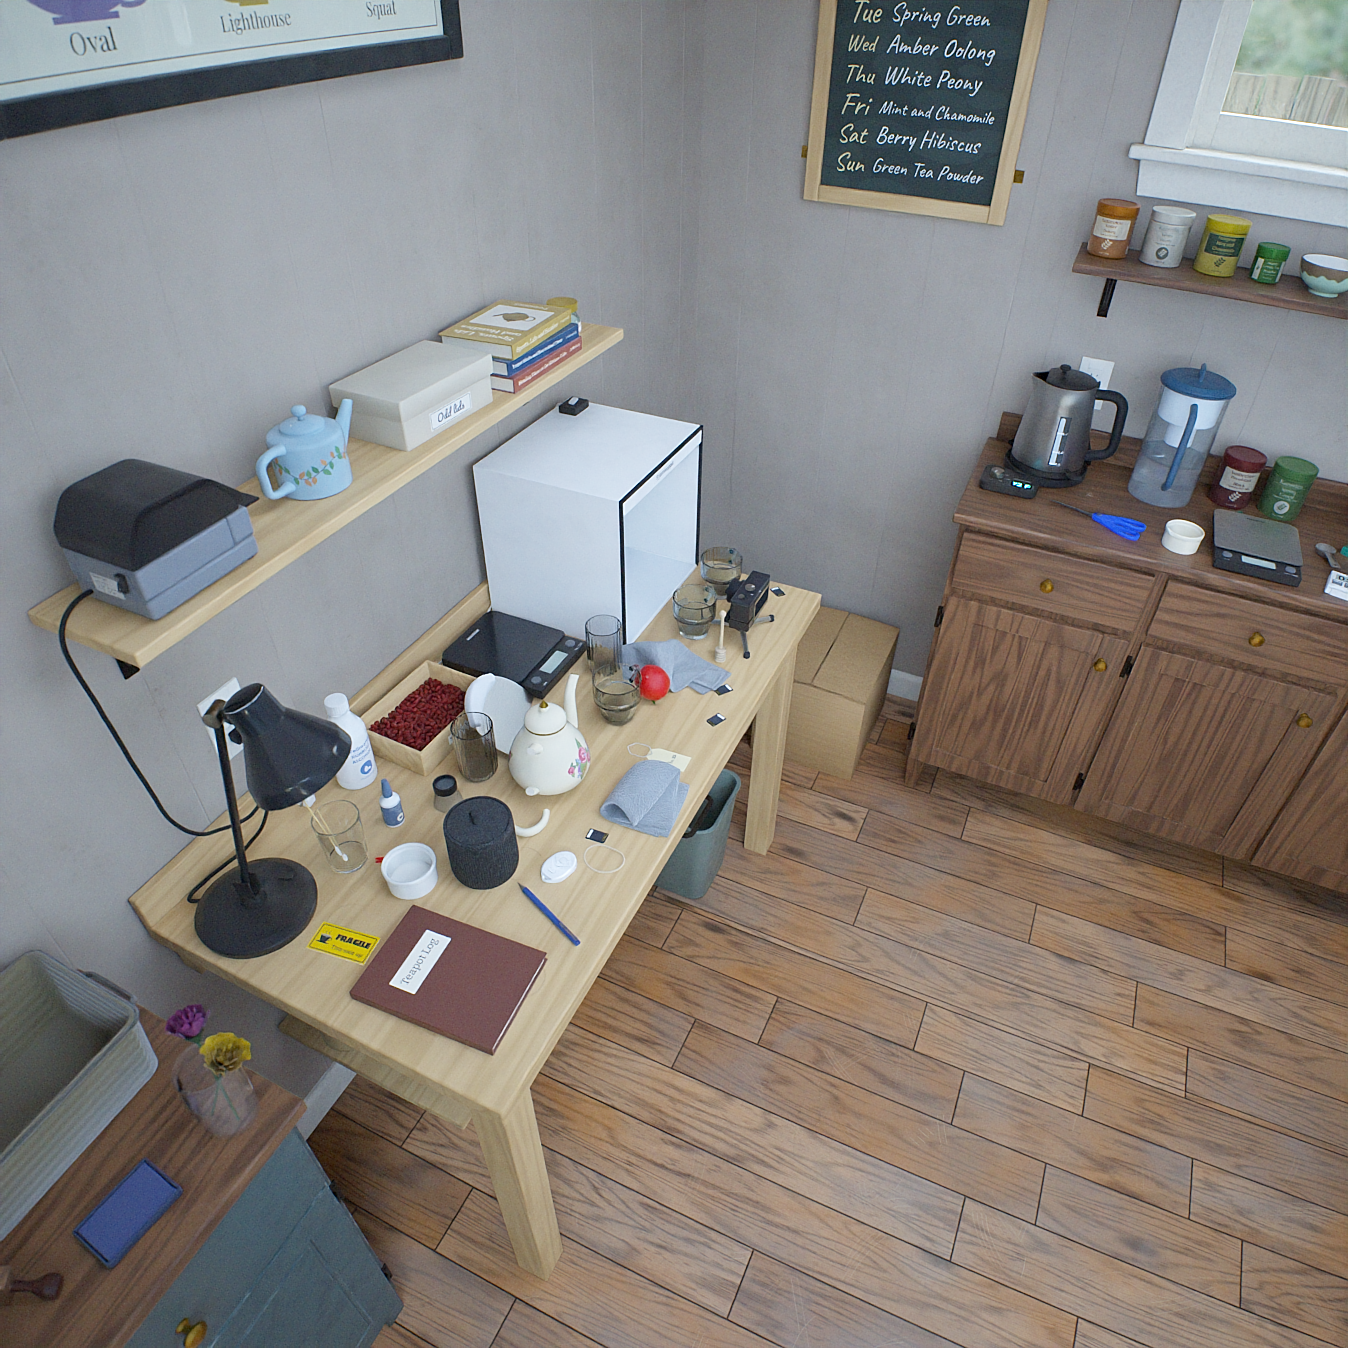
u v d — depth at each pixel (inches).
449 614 67.74
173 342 41.03
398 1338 59.00
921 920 86.05
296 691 55.48
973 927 85.49
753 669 67.10
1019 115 71.13
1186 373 73.20
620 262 76.59
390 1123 70.36
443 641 67.47
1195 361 76.86
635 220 76.80
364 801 56.46
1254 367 75.11
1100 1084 73.56
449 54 50.09
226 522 39.17
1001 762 90.06
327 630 56.53
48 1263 34.56
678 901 87.39
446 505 64.21
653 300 84.19
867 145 77.59
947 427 89.83
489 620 69.23
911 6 70.15
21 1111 39.05
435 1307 60.54
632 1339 59.39
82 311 36.67
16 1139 34.22
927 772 101.21
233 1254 39.11
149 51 35.26
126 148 36.19
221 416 44.72
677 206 83.07
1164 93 66.37
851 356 89.78
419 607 64.73
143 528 35.51
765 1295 61.58
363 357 52.56
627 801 54.69
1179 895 88.47
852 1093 72.98
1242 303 72.79
